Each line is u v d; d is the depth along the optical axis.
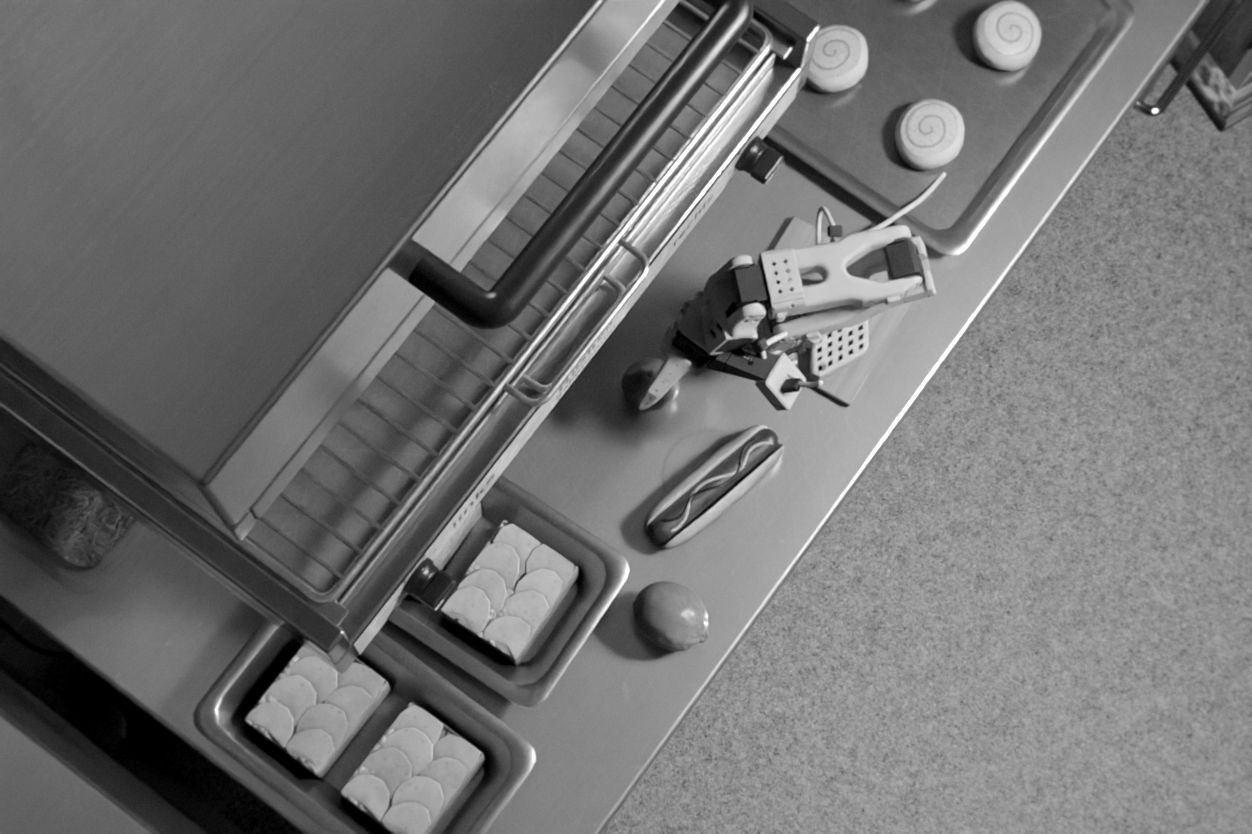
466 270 1.561
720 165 1.591
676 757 2.709
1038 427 2.840
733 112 1.592
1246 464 2.830
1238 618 2.772
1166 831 2.693
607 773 1.810
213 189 1.108
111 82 1.124
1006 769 2.712
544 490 1.879
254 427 1.076
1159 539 2.800
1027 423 2.841
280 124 1.119
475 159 1.120
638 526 1.871
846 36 1.974
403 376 1.538
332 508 1.509
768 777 2.704
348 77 1.127
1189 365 2.868
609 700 1.827
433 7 1.140
